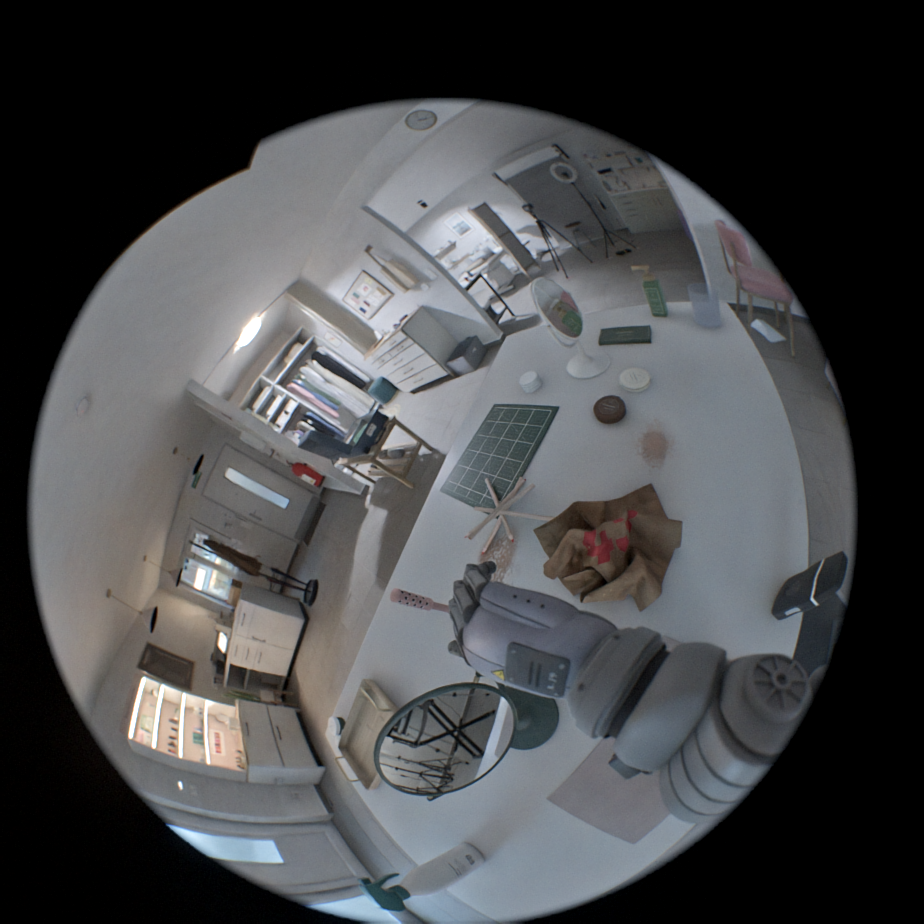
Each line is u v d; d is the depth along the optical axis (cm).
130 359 44.6
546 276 260.6
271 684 254.4
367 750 43.1
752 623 12.3
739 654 12.2
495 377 74.6
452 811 24.3
